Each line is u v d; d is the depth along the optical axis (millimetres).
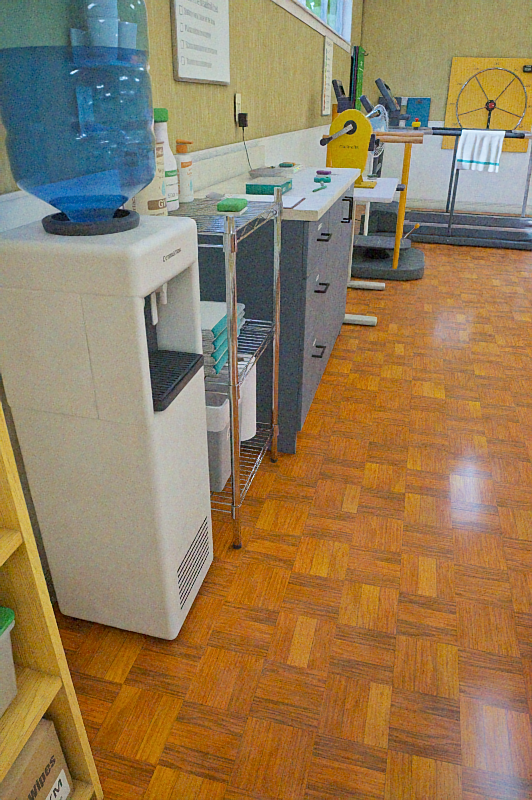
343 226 2634
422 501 1902
